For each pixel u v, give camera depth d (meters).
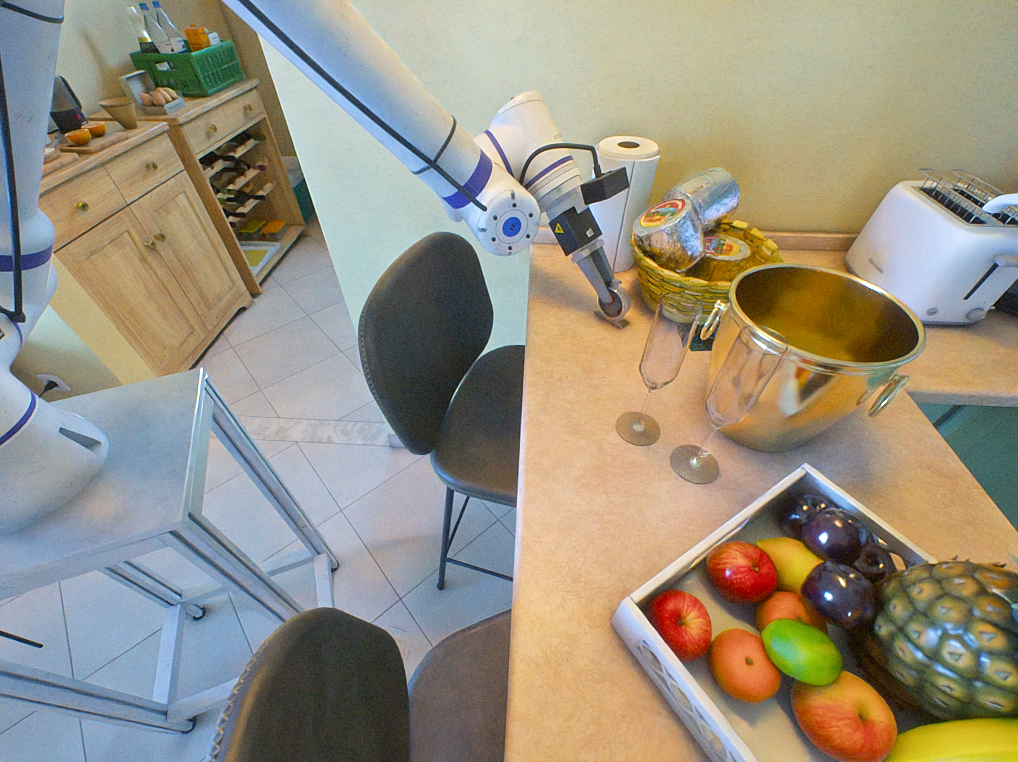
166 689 1.069
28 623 1.305
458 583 1.371
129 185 1.676
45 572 0.561
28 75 0.477
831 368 0.469
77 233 1.492
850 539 0.431
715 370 0.598
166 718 1.030
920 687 0.355
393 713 0.529
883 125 0.838
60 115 1.644
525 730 0.405
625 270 0.959
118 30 2.011
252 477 0.980
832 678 0.364
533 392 0.705
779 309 0.641
